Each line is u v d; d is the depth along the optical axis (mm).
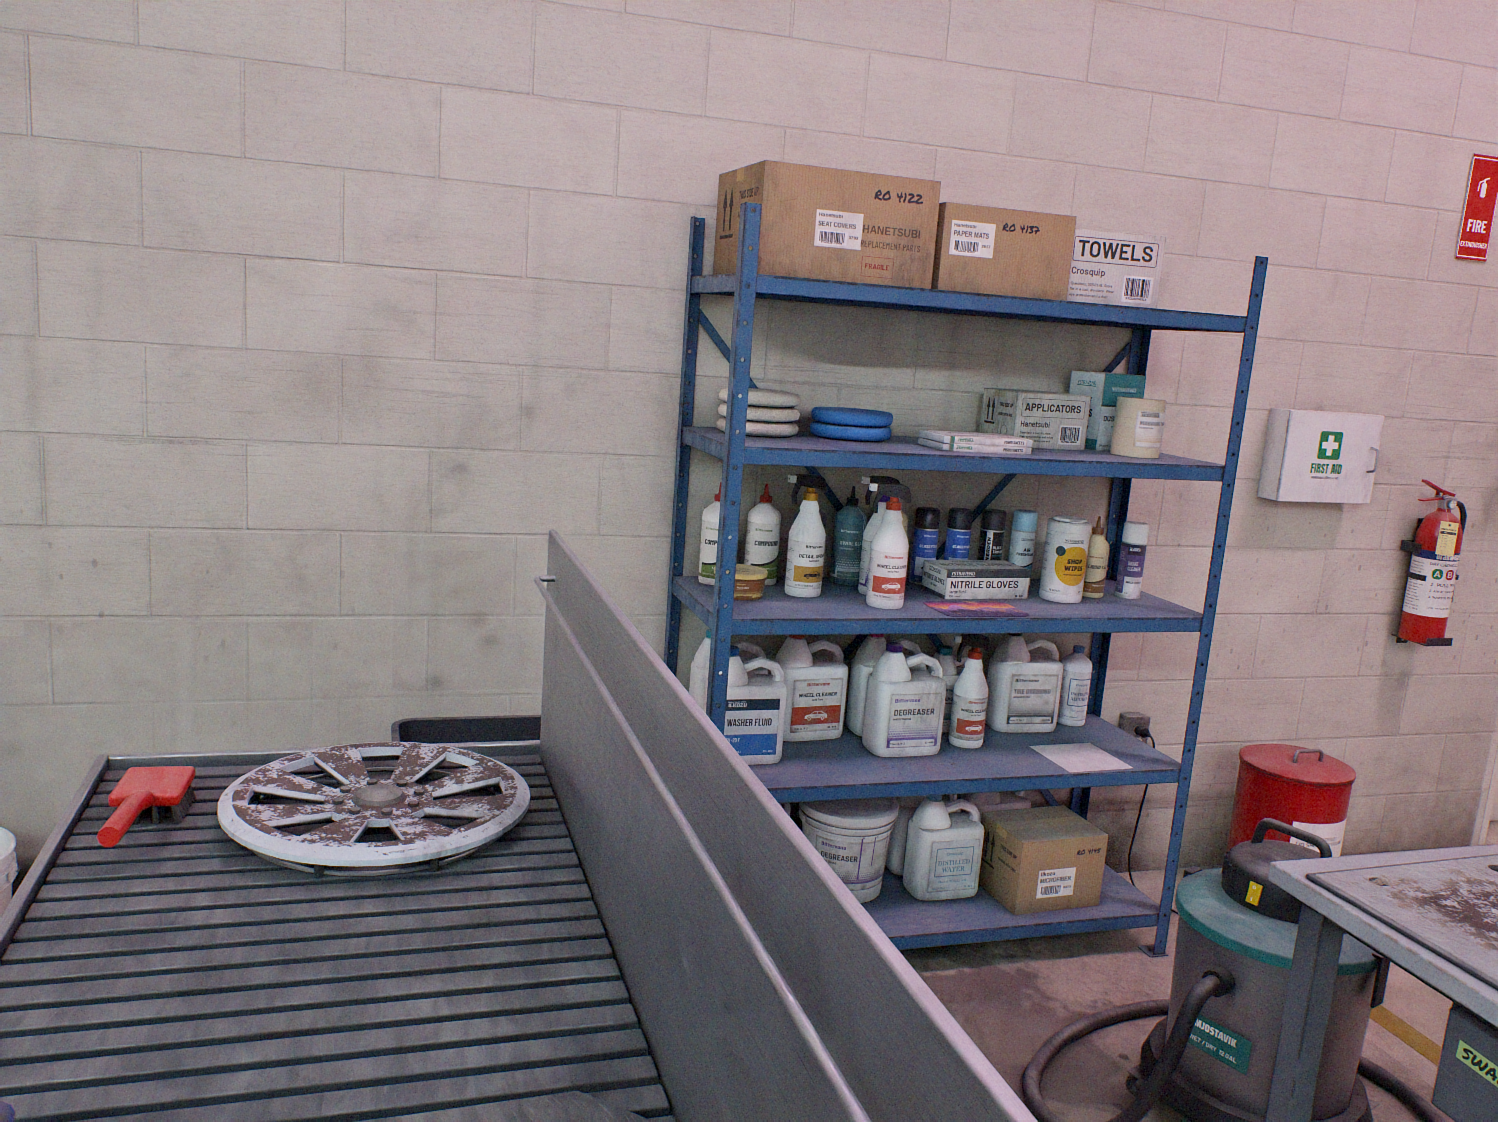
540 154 2753
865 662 3109
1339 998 2265
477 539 2887
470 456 2843
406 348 2752
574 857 1547
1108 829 3608
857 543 3047
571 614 1636
